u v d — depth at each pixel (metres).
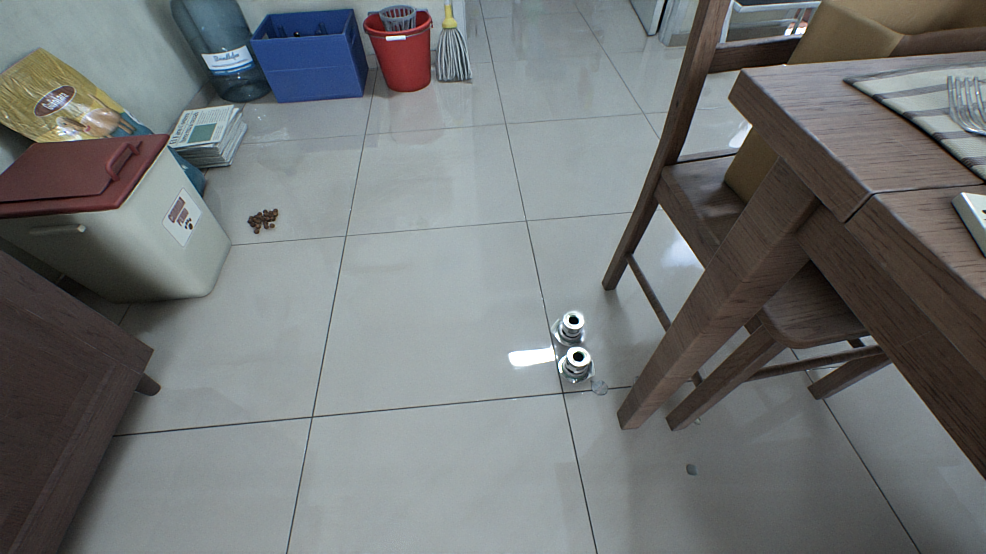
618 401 0.924
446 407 0.927
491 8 2.497
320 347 1.036
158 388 0.970
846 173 0.253
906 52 0.428
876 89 0.305
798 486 0.804
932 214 0.225
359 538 0.772
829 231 0.331
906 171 0.249
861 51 0.455
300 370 0.997
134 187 0.895
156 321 1.102
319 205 1.384
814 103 0.301
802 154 0.285
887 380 0.935
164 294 1.119
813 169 0.277
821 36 0.496
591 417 0.903
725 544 0.748
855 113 0.291
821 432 0.867
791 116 0.293
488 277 1.163
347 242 1.268
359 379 0.977
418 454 0.865
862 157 0.259
